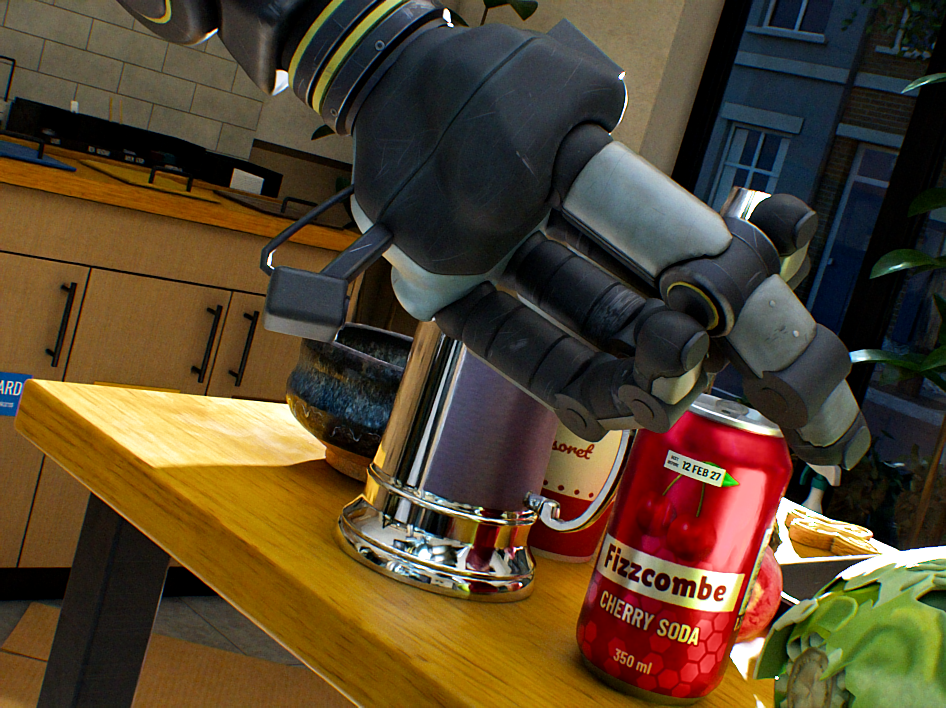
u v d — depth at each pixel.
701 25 3.261
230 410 0.840
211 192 3.065
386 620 0.558
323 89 0.471
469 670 0.530
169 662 2.722
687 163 3.322
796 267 0.453
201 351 2.851
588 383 0.463
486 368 0.607
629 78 3.292
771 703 0.595
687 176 3.336
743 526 0.538
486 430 0.610
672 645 0.542
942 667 0.393
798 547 0.927
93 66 3.106
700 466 0.532
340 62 0.463
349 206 3.603
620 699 0.547
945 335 2.623
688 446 0.535
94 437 0.711
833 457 0.440
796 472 3.017
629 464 0.562
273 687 2.748
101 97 3.142
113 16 3.102
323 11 0.461
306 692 2.771
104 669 0.763
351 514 0.641
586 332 0.491
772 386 0.430
